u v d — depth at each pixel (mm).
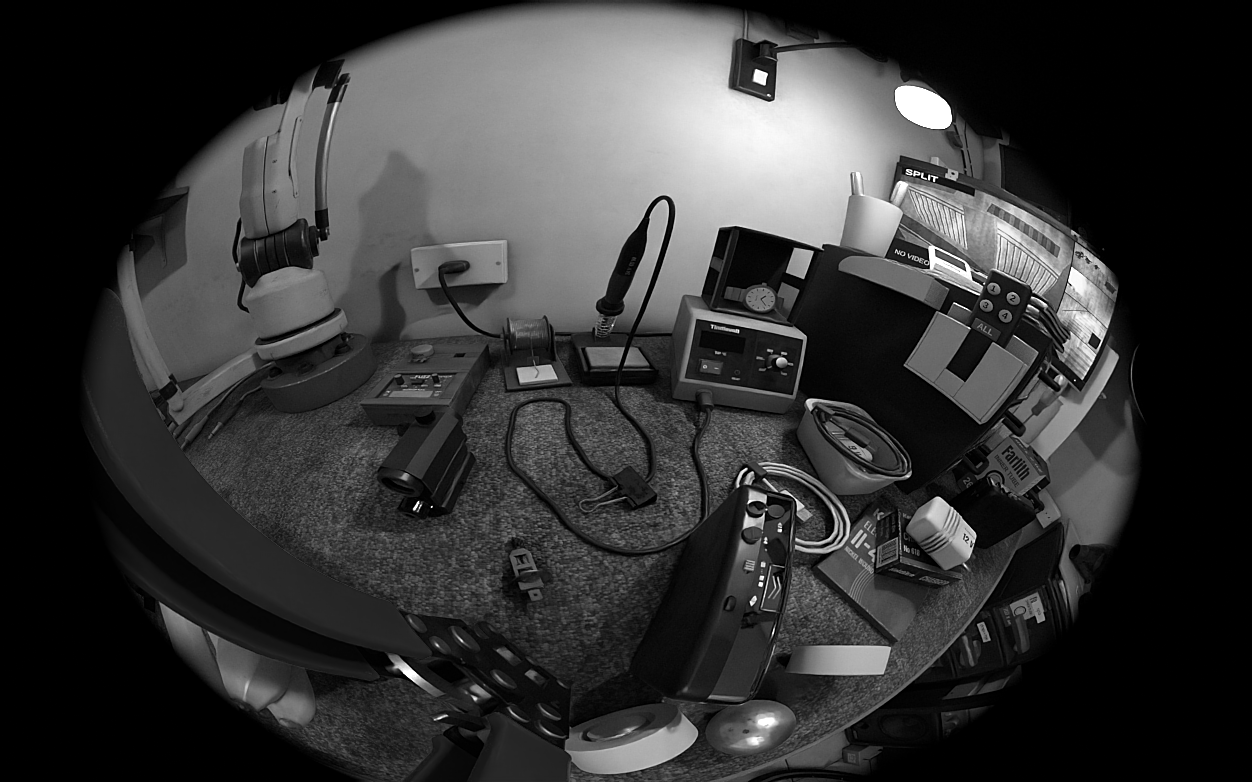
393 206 235
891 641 90
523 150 218
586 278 387
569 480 211
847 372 282
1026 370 84
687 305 304
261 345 175
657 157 250
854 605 123
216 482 127
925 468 190
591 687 89
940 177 146
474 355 294
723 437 267
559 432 254
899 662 71
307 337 204
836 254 251
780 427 289
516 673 66
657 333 460
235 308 229
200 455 139
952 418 164
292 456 183
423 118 135
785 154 238
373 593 113
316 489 164
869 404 257
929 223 239
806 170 259
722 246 290
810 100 128
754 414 304
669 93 155
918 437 200
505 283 369
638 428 264
